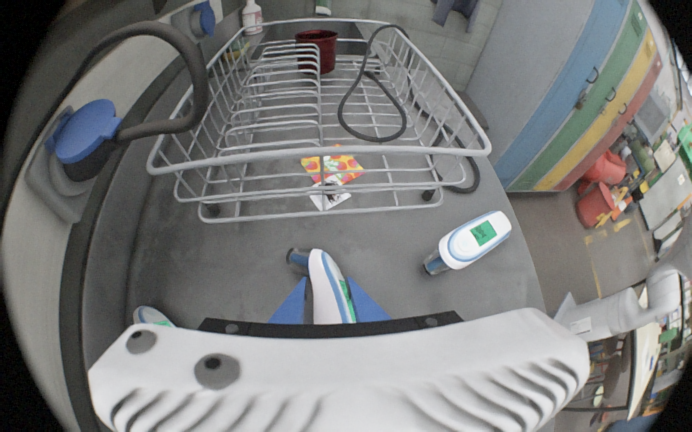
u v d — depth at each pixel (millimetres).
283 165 301
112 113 74
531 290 247
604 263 1350
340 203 281
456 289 242
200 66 74
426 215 286
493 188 326
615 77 430
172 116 165
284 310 144
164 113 276
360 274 241
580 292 1182
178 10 185
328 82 420
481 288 244
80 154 55
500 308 233
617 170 1368
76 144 52
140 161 229
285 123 203
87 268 116
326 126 315
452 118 406
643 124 834
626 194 1819
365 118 368
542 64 603
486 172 342
